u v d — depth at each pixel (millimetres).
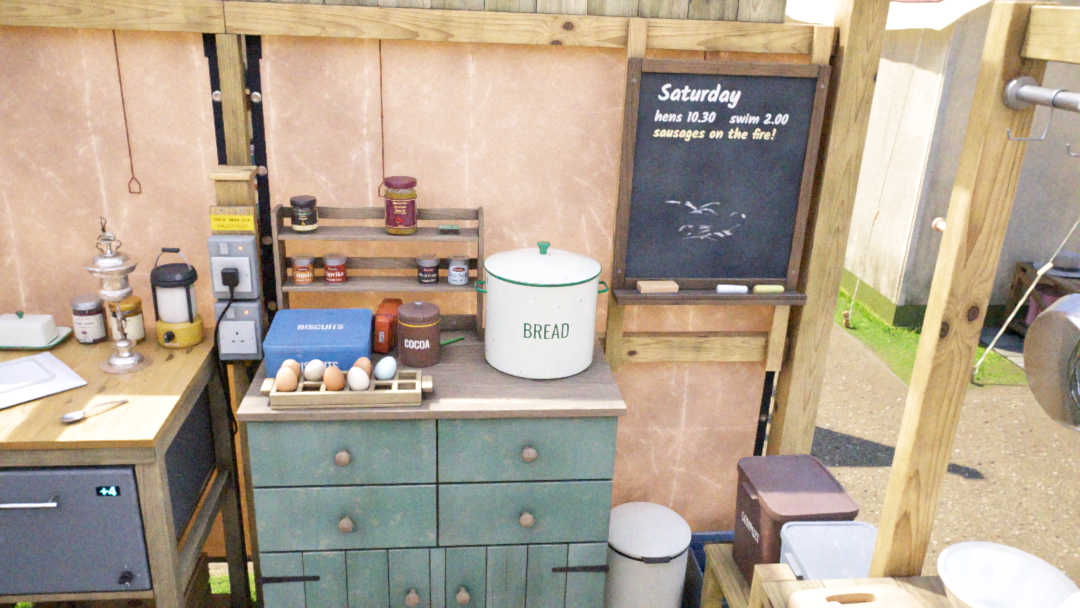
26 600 1729
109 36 1924
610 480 1902
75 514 1665
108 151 2015
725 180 2113
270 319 2209
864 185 5132
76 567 1708
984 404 3939
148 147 2022
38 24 1852
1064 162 4551
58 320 2151
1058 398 1142
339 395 1751
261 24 1900
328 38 1975
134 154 2024
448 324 2183
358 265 2104
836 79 2057
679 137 2061
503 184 2147
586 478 1889
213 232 1961
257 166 2063
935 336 1260
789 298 2158
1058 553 2878
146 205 2071
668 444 2479
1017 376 4256
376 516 1867
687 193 2115
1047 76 4360
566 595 2002
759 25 2017
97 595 1742
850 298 5170
